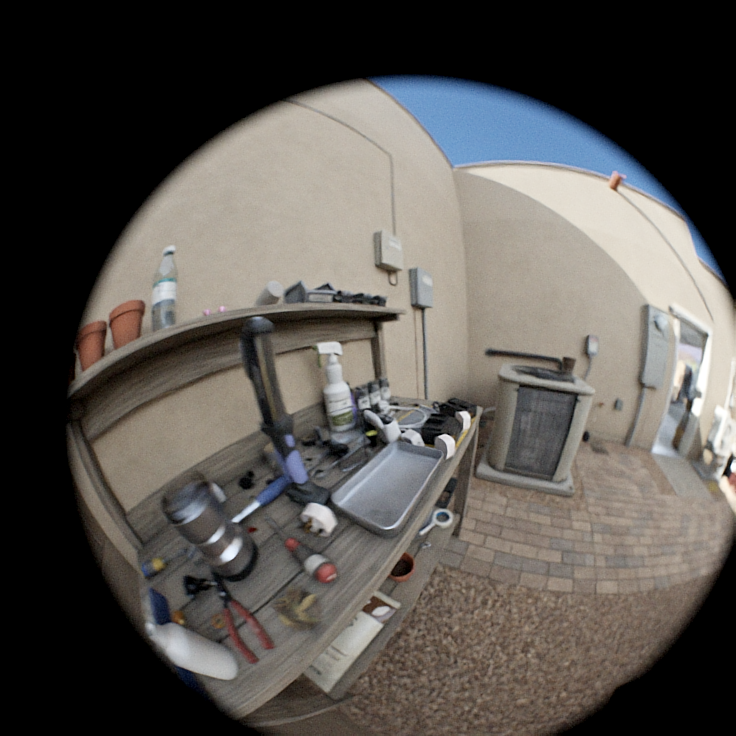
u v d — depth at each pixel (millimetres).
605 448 1701
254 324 199
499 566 878
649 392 1258
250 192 167
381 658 451
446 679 335
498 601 680
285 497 360
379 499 362
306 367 610
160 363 177
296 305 361
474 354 2447
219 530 163
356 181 444
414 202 843
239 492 357
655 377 1085
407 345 1158
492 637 504
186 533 111
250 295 364
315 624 143
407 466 455
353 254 634
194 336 220
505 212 1352
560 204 903
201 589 108
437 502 1372
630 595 320
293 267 446
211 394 341
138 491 129
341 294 517
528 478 1425
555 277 1503
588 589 536
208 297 256
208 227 142
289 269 437
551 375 1285
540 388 1161
